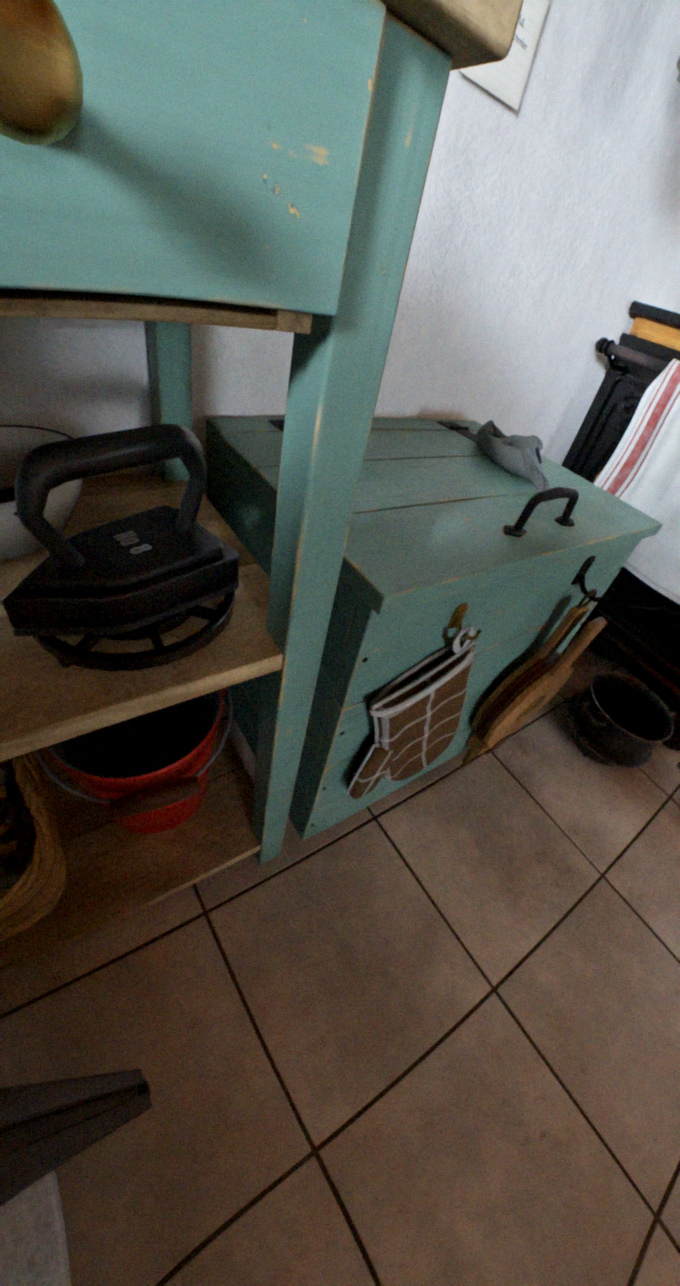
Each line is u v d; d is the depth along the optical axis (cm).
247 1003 51.0
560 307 69.2
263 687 38.4
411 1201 39.5
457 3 10.9
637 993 58.6
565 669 58.4
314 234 14.4
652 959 62.5
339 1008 52.3
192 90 10.1
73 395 42.1
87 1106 27.0
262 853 60.3
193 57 9.7
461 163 45.5
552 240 59.1
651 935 65.3
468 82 39.7
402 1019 52.5
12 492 36.5
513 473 54.3
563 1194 41.3
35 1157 16.8
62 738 25.7
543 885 69.0
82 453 22.0
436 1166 42.0
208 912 57.9
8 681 26.1
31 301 13.2
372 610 32.4
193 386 48.2
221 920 57.3
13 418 40.4
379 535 36.3
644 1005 57.4
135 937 53.7
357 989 54.3
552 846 74.5
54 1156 18.3
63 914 47.8
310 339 19.4
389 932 60.2
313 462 22.3
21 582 24.1
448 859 69.7
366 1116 44.6
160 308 15.5
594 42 42.5
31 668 27.2
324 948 57.2
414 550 35.6
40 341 37.5
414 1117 45.1
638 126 52.5
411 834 71.8
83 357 40.4
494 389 74.3
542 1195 41.1
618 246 66.2
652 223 66.2
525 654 61.6
